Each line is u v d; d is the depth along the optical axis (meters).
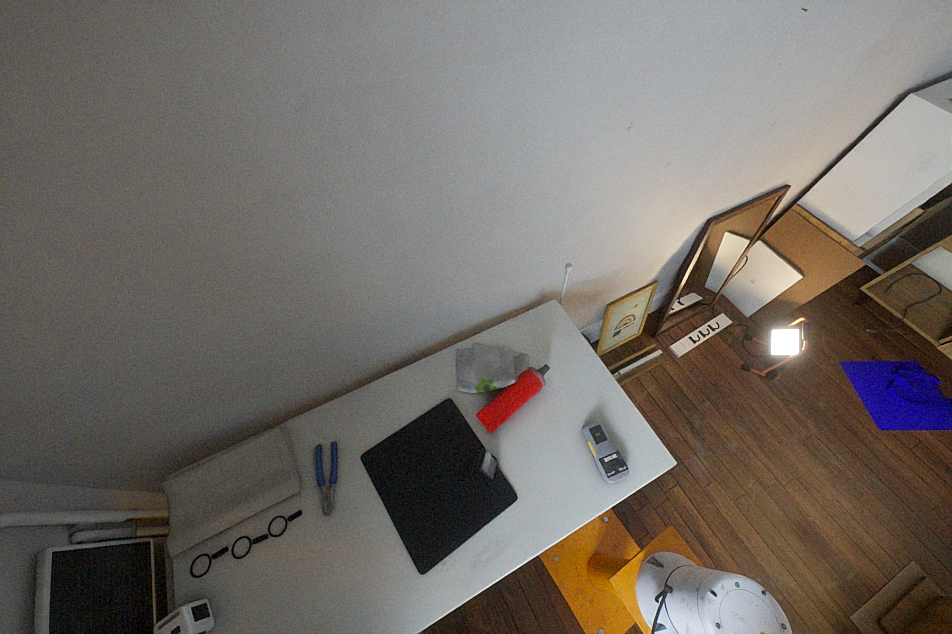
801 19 0.755
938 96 1.274
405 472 0.935
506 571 0.835
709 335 1.973
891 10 0.882
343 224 0.617
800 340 1.731
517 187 0.750
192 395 0.783
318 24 0.392
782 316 1.905
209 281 0.580
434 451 0.963
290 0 0.368
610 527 1.516
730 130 0.967
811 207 1.660
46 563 0.691
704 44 0.680
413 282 0.840
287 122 0.452
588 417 1.018
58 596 0.683
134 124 0.387
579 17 0.524
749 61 0.781
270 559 0.841
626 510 1.560
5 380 0.553
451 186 0.664
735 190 1.311
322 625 0.784
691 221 1.348
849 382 1.869
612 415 1.021
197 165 0.443
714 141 0.973
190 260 0.536
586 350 1.122
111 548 0.805
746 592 0.710
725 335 1.997
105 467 0.842
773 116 1.017
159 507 1.044
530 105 0.604
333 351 0.908
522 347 1.124
